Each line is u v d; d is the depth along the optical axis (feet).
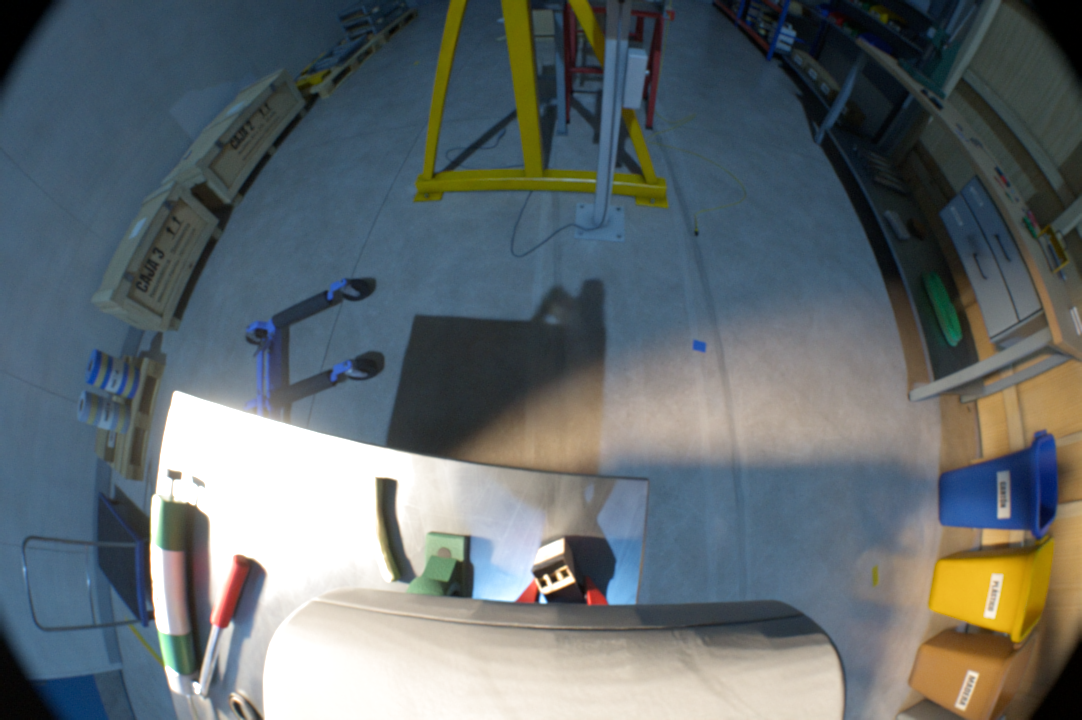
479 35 8.159
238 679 0.667
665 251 4.508
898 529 2.825
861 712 1.780
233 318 4.755
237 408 4.134
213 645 0.660
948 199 3.479
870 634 2.342
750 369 3.847
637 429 3.717
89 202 2.682
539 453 3.703
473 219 4.929
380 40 8.863
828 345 3.861
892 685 1.811
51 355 2.265
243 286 4.993
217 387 4.295
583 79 6.409
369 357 4.250
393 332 4.350
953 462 2.937
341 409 4.024
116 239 3.765
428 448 3.793
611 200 4.894
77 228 2.539
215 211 6.099
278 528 0.922
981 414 2.949
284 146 6.734
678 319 4.141
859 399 3.553
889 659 2.055
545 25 6.885
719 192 4.887
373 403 4.025
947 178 3.345
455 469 0.977
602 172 3.747
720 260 4.414
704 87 6.236
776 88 6.413
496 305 4.372
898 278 4.158
